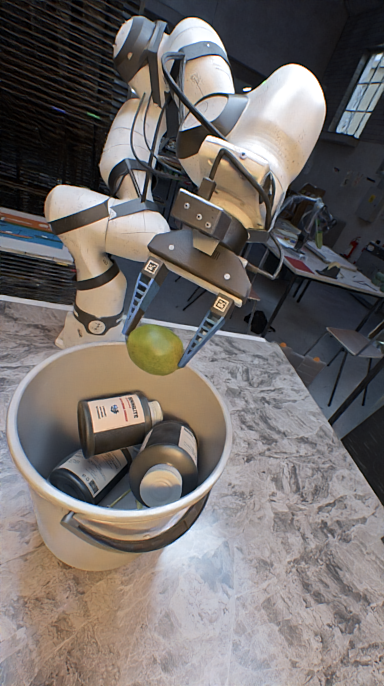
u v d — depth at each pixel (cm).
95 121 141.2
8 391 62.1
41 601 39.3
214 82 47.2
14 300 86.4
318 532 60.5
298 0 693.1
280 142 30.6
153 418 49.7
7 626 36.5
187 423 51.5
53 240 166.2
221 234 27.0
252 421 79.5
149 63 55.4
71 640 37.4
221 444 40.5
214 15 643.2
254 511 59.4
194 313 282.6
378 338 213.9
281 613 47.3
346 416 233.2
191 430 47.1
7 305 83.2
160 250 32.6
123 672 36.8
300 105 30.5
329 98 762.0
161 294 290.6
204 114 34.6
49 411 44.0
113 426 44.4
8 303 84.0
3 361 67.7
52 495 27.3
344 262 320.8
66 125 140.0
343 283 260.7
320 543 58.8
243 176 26.1
